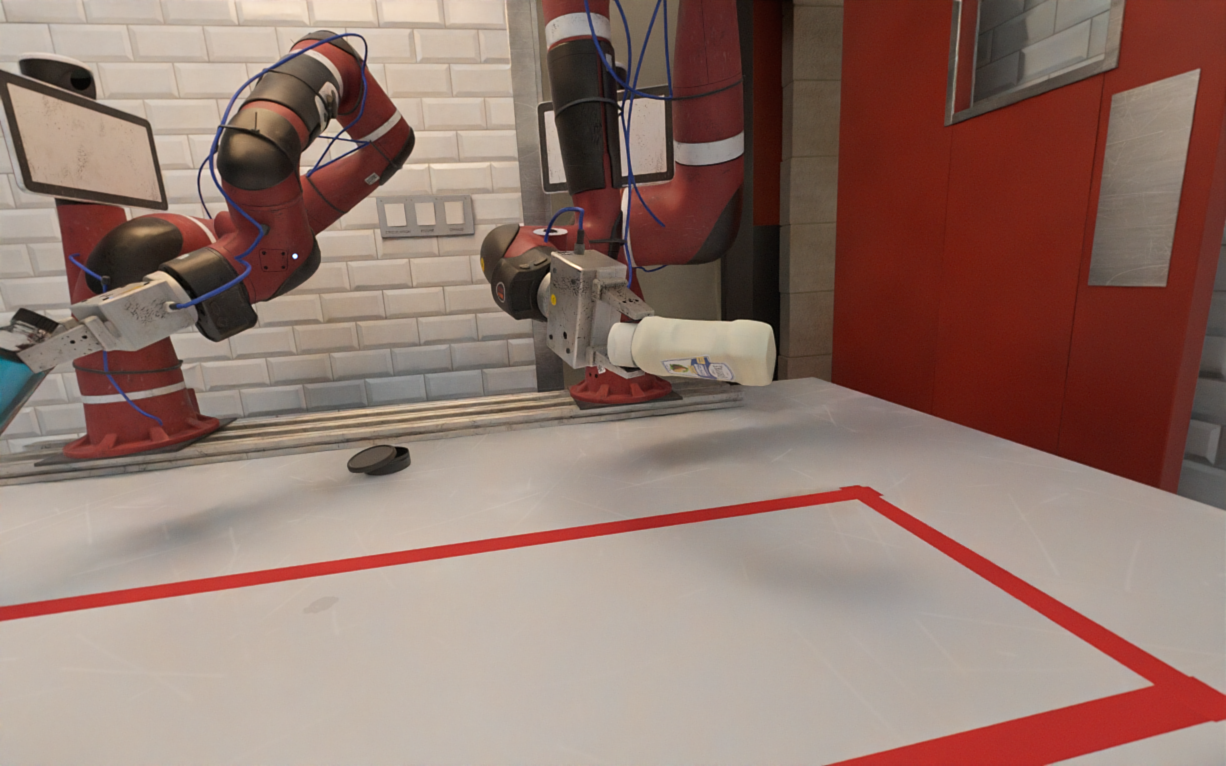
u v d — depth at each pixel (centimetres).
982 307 109.7
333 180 98.3
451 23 123.4
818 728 31.8
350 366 134.3
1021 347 101.9
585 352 55.3
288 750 32.3
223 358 129.0
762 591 45.3
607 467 75.8
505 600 46.1
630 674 36.8
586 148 69.6
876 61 134.1
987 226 106.9
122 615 47.1
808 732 31.5
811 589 45.2
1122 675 34.4
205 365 128.6
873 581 45.8
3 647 43.6
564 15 66.1
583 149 69.7
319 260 73.3
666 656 38.3
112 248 79.5
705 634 40.4
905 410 95.2
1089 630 38.5
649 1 271.7
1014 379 104.0
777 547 52.1
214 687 37.8
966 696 33.4
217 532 62.3
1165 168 77.1
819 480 67.2
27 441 125.3
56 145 76.8
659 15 273.7
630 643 39.9
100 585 52.2
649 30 67.8
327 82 77.4
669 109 91.3
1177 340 77.6
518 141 130.0
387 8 120.7
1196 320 76.5
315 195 98.5
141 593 50.3
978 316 110.9
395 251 130.9
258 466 84.9
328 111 74.6
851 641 38.8
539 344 140.5
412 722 33.9
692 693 34.9
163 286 56.9
